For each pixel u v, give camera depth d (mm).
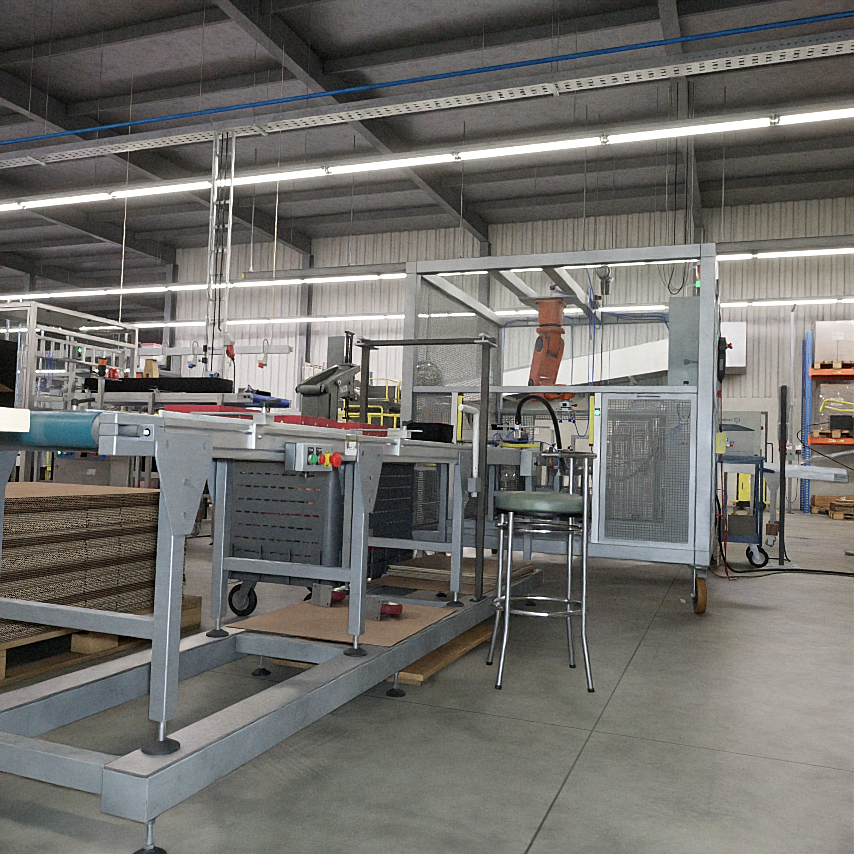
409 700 2668
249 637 2660
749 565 6783
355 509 2470
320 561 3659
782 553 6814
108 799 1523
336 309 21244
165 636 1615
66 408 8660
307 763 2093
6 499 2682
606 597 4885
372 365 20811
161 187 9746
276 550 3755
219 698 2618
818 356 15646
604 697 2781
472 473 3346
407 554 4456
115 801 1516
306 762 2099
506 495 2971
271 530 3771
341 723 2415
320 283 21463
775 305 17313
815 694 2911
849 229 16898
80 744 2171
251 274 13962
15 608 1773
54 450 1979
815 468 8328
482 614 3480
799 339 17105
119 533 3187
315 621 2906
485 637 3462
